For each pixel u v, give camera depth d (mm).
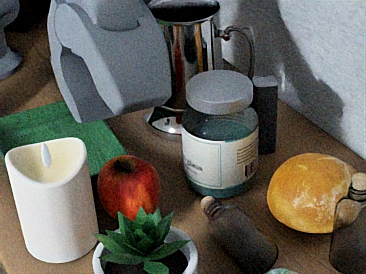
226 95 654
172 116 793
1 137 812
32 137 817
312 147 782
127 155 683
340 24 729
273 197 657
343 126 782
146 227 543
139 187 649
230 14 932
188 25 730
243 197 711
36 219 607
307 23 782
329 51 762
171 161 771
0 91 927
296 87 845
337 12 727
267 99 733
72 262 637
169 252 546
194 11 806
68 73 658
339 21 729
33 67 983
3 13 943
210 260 633
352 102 753
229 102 645
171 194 720
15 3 946
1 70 953
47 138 814
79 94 661
